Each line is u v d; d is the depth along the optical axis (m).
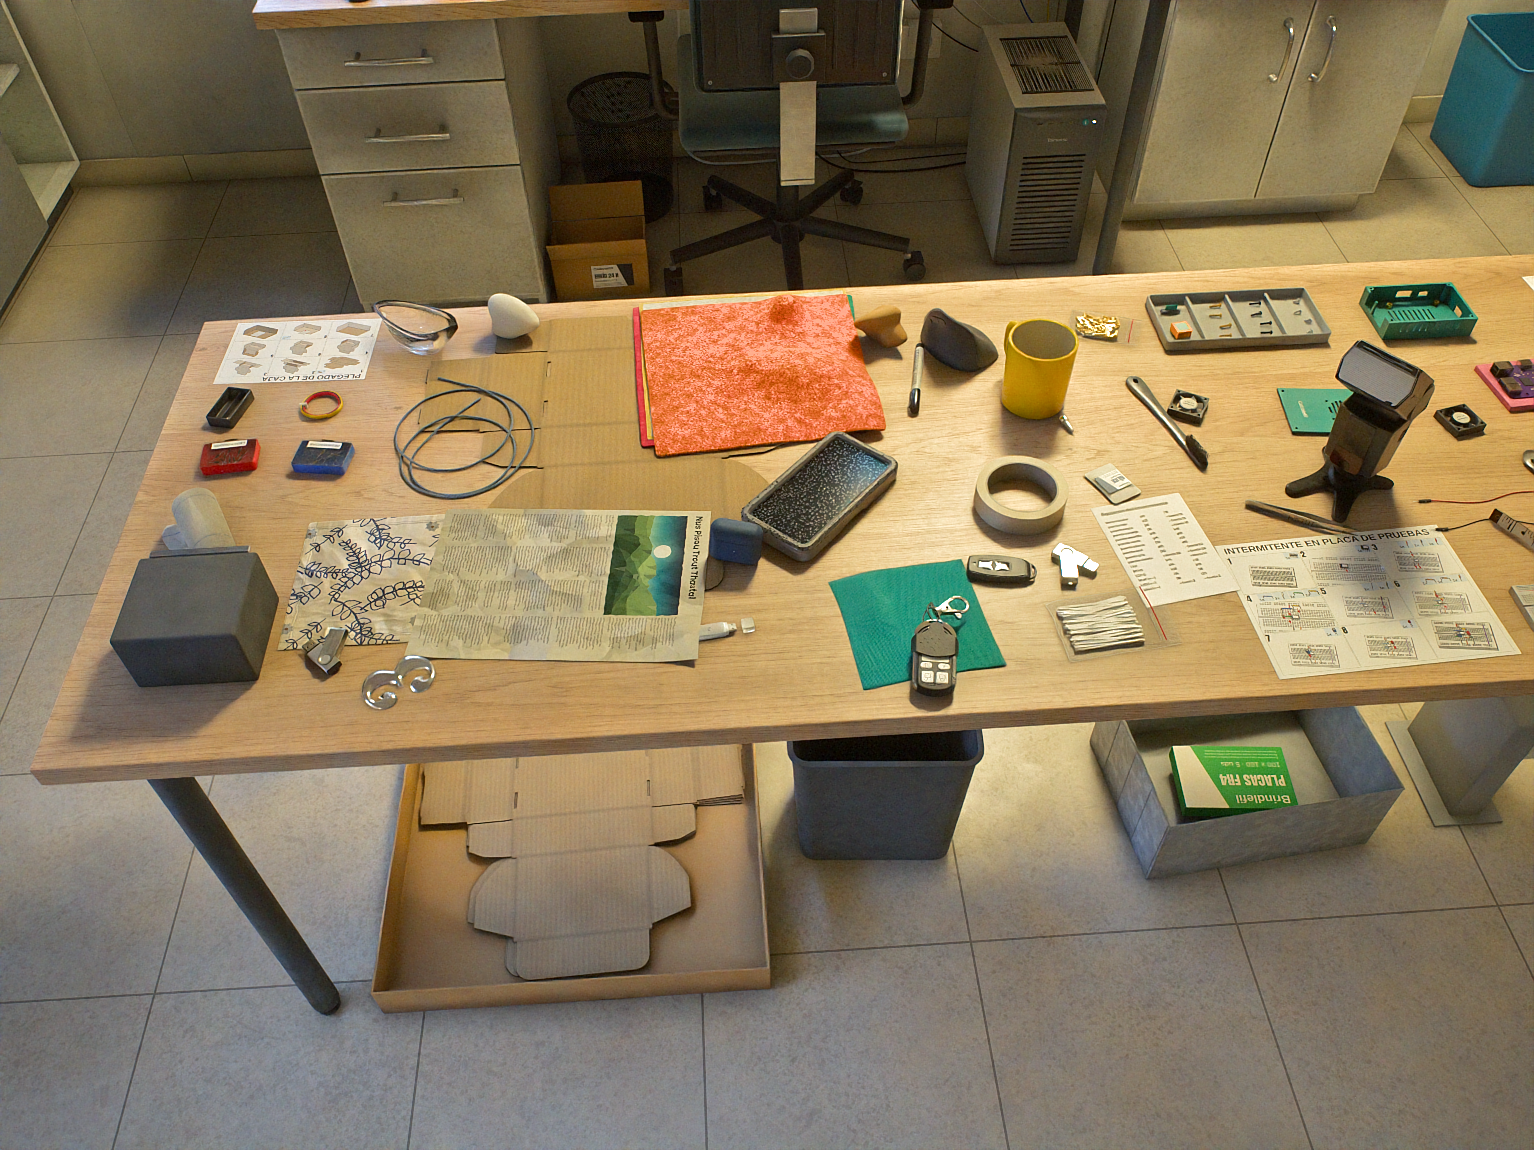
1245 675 1.204
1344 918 1.831
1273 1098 1.661
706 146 2.501
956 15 3.081
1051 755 2.032
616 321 1.596
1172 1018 1.737
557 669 1.225
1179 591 1.276
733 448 1.429
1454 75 3.167
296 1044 1.736
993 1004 1.756
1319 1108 1.651
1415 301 1.594
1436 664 1.208
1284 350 1.536
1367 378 1.234
